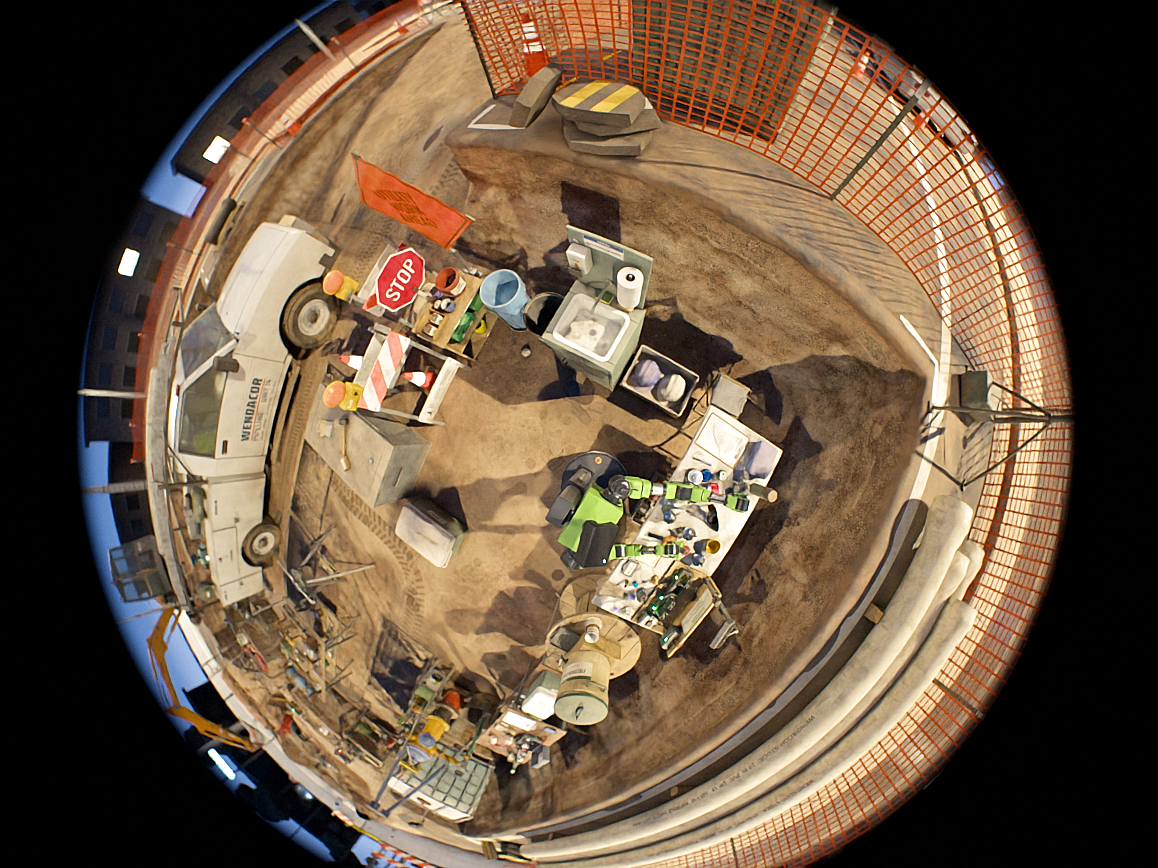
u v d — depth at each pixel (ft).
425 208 4.713
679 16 1.440
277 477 10.514
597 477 7.731
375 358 6.721
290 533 10.406
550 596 8.752
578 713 4.163
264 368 7.205
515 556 8.878
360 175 3.614
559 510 4.501
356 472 7.182
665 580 5.915
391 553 9.478
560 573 8.710
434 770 6.224
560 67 2.849
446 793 5.261
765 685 3.950
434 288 6.698
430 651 9.356
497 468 8.935
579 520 4.609
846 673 2.906
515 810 5.896
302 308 7.829
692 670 6.202
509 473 8.890
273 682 8.446
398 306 6.274
